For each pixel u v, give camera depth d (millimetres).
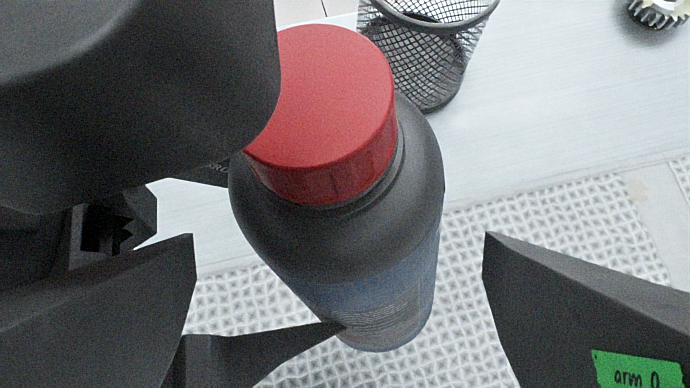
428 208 124
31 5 51
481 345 317
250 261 327
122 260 82
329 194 108
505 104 379
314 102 101
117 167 66
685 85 393
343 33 107
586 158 368
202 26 53
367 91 101
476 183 357
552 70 391
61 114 54
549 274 77
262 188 120
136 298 79
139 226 133
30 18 50
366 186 112
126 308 77
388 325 189
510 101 380
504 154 365
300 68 105
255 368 144
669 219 352
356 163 101
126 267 78
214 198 343
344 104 101
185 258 99
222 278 323
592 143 372
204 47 54
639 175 362
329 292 137
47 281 71
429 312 241
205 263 329
